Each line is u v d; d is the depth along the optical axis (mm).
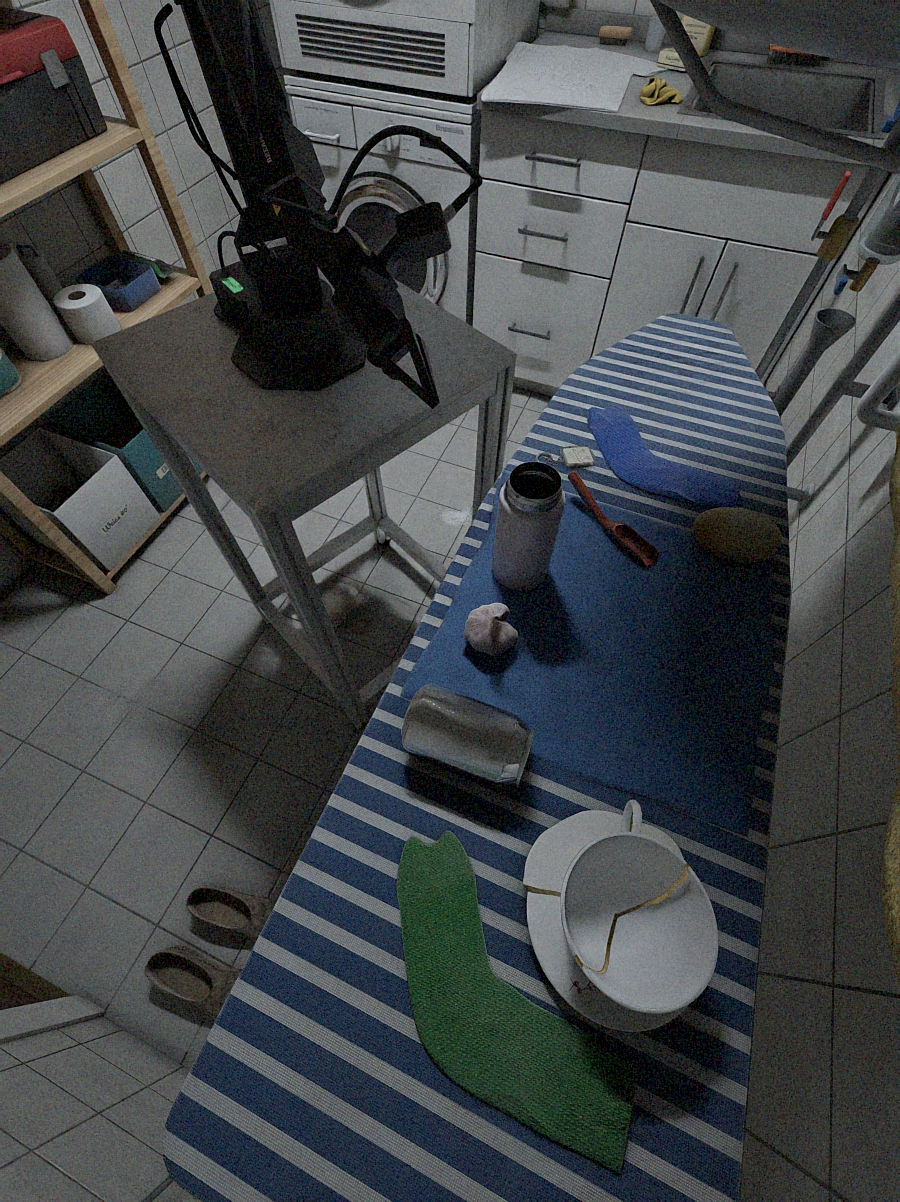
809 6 261
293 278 734
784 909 648
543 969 409
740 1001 411
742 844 468
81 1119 783
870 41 259
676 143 1355
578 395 789
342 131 1622
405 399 772
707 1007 409
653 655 564
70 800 1334
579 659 561
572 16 1650
